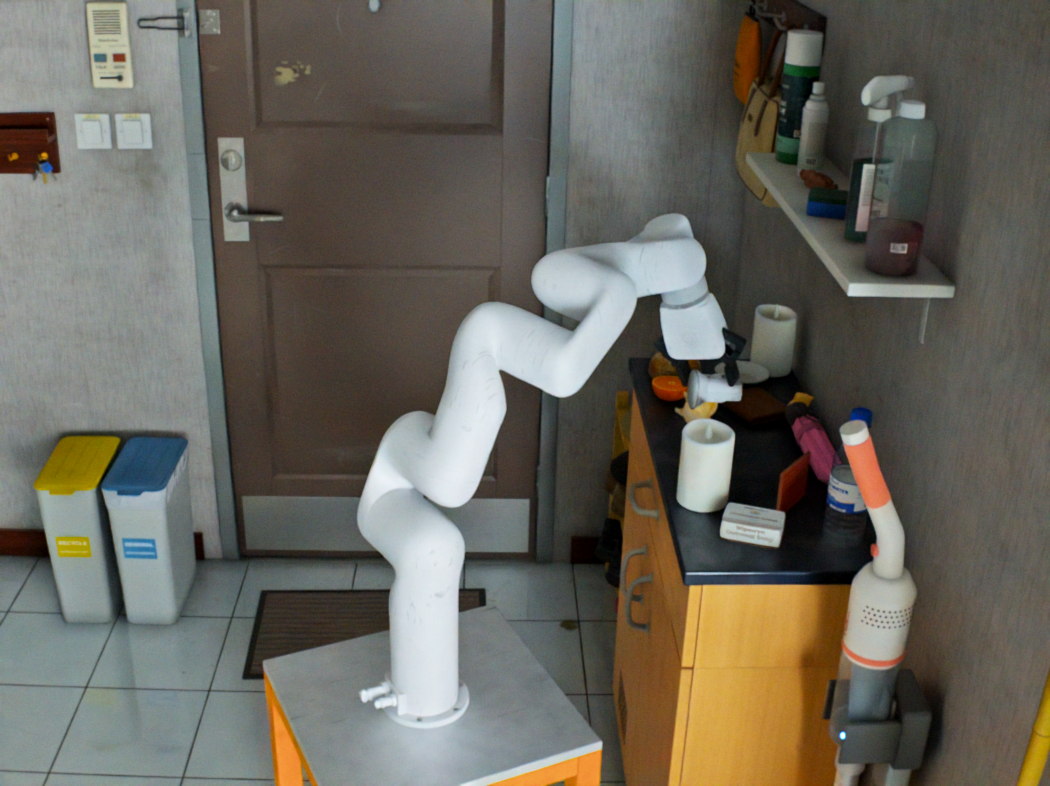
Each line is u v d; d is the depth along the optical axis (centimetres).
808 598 181.0
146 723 275.4
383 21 280.7
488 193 298.6
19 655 296.0
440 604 163.9
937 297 170.4
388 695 172.4
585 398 322.0
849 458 151.2
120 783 257.2
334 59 284.1
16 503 331.0
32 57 281.2
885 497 152.8
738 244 305.4
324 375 317.6
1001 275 148.4
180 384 317.4
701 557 181.1
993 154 150.6
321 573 334.4
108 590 306.9
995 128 149.9
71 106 286.4
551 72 288.1
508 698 176.5
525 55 284.9
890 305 190.7
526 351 158.8
